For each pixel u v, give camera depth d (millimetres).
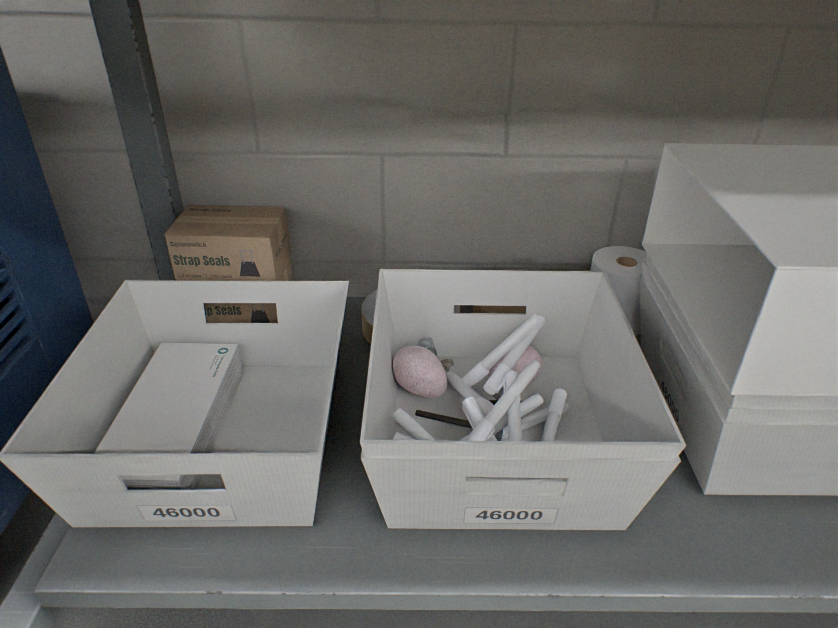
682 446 587
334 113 1012
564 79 983
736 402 626
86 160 1055
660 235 861
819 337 574
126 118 887
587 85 988
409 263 1164
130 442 713
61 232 955
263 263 902
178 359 838
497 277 851
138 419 744
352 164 1059
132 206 1101
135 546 663
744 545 673
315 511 703
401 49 959
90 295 1202
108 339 791
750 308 736
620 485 626
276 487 633
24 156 864
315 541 671
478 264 1165
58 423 677
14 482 850
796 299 552
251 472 614
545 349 895
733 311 730
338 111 1010
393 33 946
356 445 787
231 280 919
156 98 896
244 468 609
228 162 1057
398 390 837
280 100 1001
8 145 830
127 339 835
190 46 956
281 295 865
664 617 817
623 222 1118
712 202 833
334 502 714
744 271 808
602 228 1125
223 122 1020
